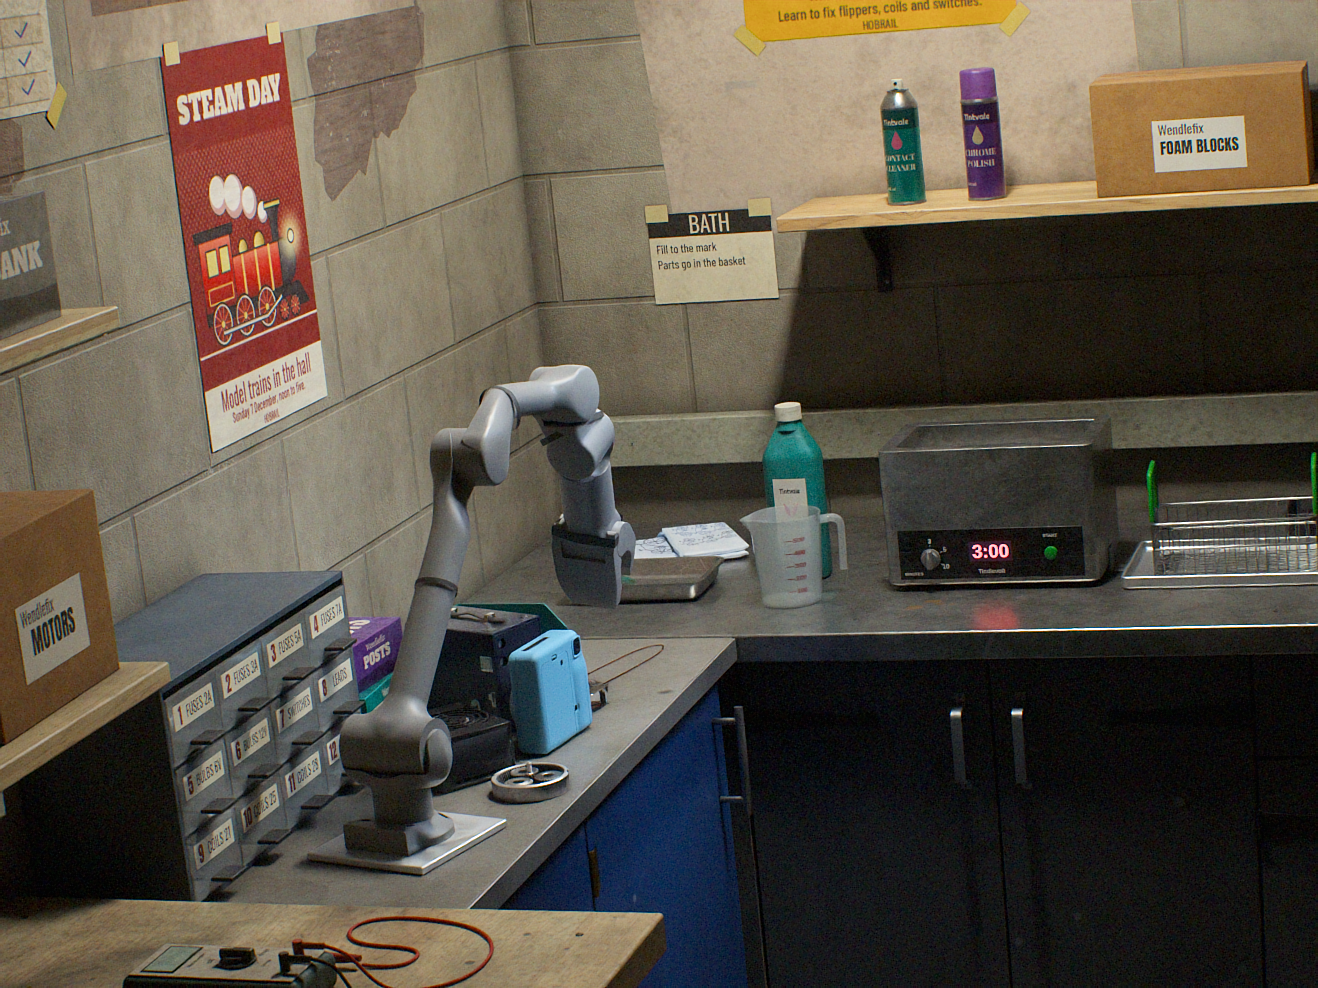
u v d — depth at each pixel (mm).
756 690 3812
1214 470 4171
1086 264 4158
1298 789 3608
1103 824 3703
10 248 2512
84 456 3093
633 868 3418
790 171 4265
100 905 2844
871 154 4219
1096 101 3886
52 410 3030
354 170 3799
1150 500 3782
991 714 3722
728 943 3778
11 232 2515
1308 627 3517
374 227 3858
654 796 3501
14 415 2954
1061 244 4162
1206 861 3670
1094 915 3738
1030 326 4207
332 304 3723
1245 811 3637
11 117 2958
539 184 4397
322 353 3689
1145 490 4212
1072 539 3793
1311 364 4087
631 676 3621
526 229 4412
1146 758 3663
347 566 3745
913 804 3781
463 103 4177
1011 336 4220
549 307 4441
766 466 3987
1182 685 3624
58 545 2589
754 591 3980
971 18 4121
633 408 4438
